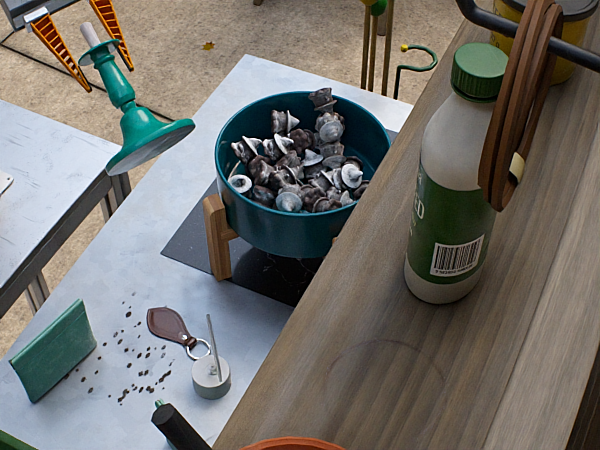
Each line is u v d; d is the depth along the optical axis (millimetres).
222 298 1136
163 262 1175
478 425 593
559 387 207
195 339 1085
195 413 1026
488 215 594
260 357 1078
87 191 1257
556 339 217
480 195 568
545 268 682
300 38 2880
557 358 213
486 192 387
